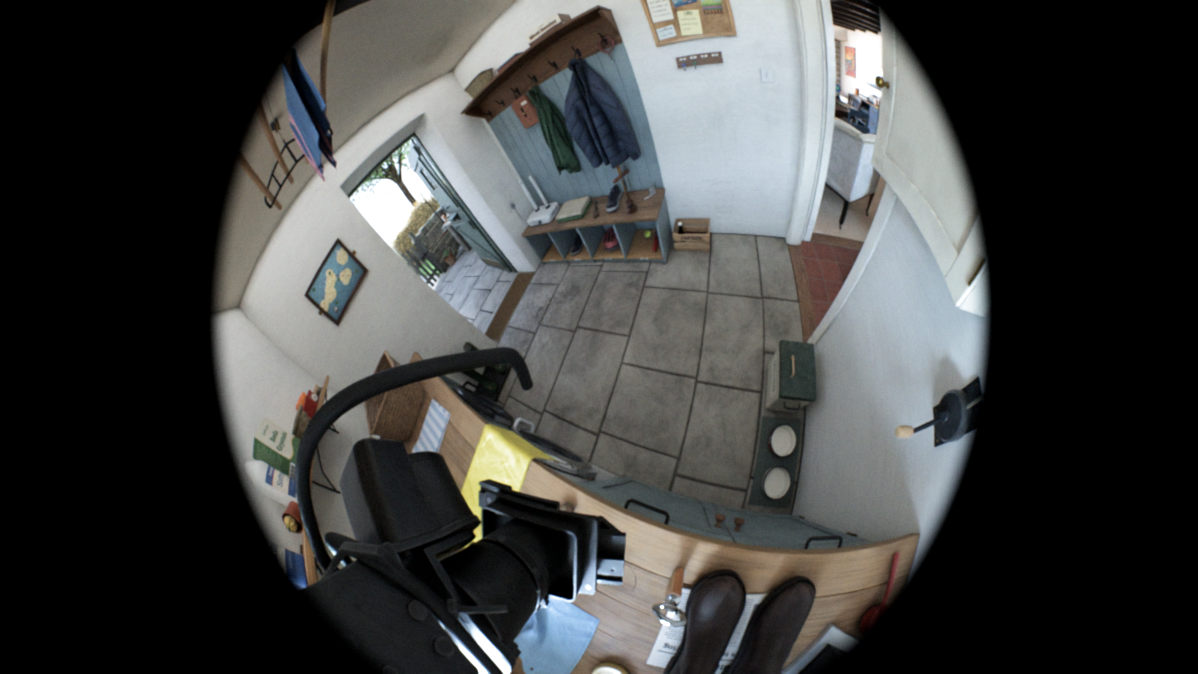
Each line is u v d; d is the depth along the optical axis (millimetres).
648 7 611
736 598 148
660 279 1775
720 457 970
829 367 684
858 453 330
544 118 1347
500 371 1871
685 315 1518
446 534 62
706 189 1521
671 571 249
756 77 713
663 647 145
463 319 1799
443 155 1460
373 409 709
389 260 1144
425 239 3808
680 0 516
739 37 568
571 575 110
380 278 1095
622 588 254
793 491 679
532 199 2092
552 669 126
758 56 602
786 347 863
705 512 605
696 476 971
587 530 126
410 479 68
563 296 2131
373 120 726
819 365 792
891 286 285
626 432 1262
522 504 139
